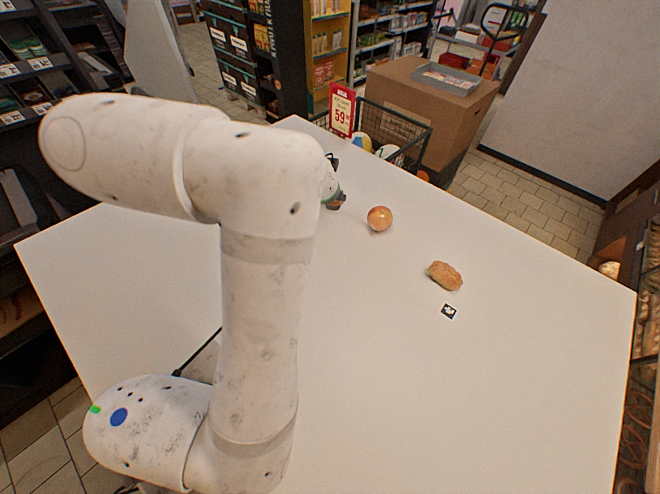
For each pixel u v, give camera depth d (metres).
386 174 1.126
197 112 0.228
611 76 1.900
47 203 1.042
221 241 0.253
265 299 0.255
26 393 1.192
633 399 0.983
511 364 0.667
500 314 0.751
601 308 0.781
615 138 2.085
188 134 0.223
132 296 0.723
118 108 0.222
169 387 0.383
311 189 0.242
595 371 0.666
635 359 0.989
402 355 0.667
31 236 0.827
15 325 1.071
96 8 2.883
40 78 1.228
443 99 1.534
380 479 0.516
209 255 0.821
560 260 0.887
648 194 1.754
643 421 0.931
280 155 0.218
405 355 0.667
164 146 0.211
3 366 1.150
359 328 0.704
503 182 2.570
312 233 0.267
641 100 1.867
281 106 2.683
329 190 0.698
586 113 2.117
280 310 0.267
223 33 2.593
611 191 2.305
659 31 1.635
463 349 0.684
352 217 0.957
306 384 0.614
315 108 3.301
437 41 5.519
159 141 0.212
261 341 0.272
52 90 1.183
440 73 1.782
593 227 2.250
